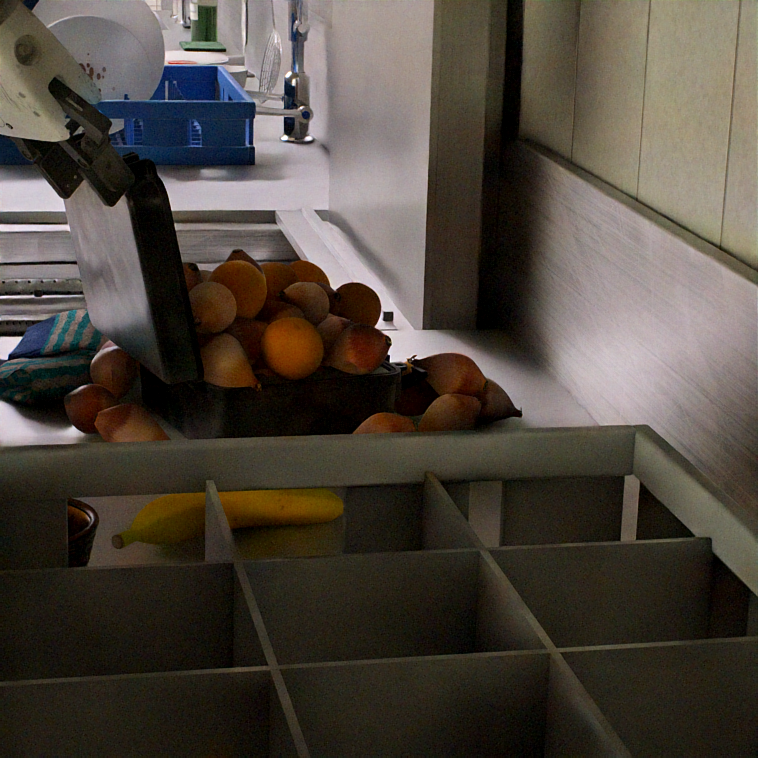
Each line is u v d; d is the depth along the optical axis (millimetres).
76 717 744
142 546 1297
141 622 868
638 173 1562
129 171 1357
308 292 1540
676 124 1467
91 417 1517
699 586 924
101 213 1450
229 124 2864
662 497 987
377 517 1011
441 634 902
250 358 1484
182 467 977
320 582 881
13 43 1245
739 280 1285
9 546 972
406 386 1551
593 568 909
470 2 1868
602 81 1655
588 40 1693
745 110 1325
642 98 1548
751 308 1265
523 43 1917
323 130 3104
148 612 867
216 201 2582
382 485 1007
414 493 1012
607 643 922
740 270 1296
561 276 1720
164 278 1395
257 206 2555
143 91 3054
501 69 1964
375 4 2152
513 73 1959
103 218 1449
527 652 780
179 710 753
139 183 1387
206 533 986
